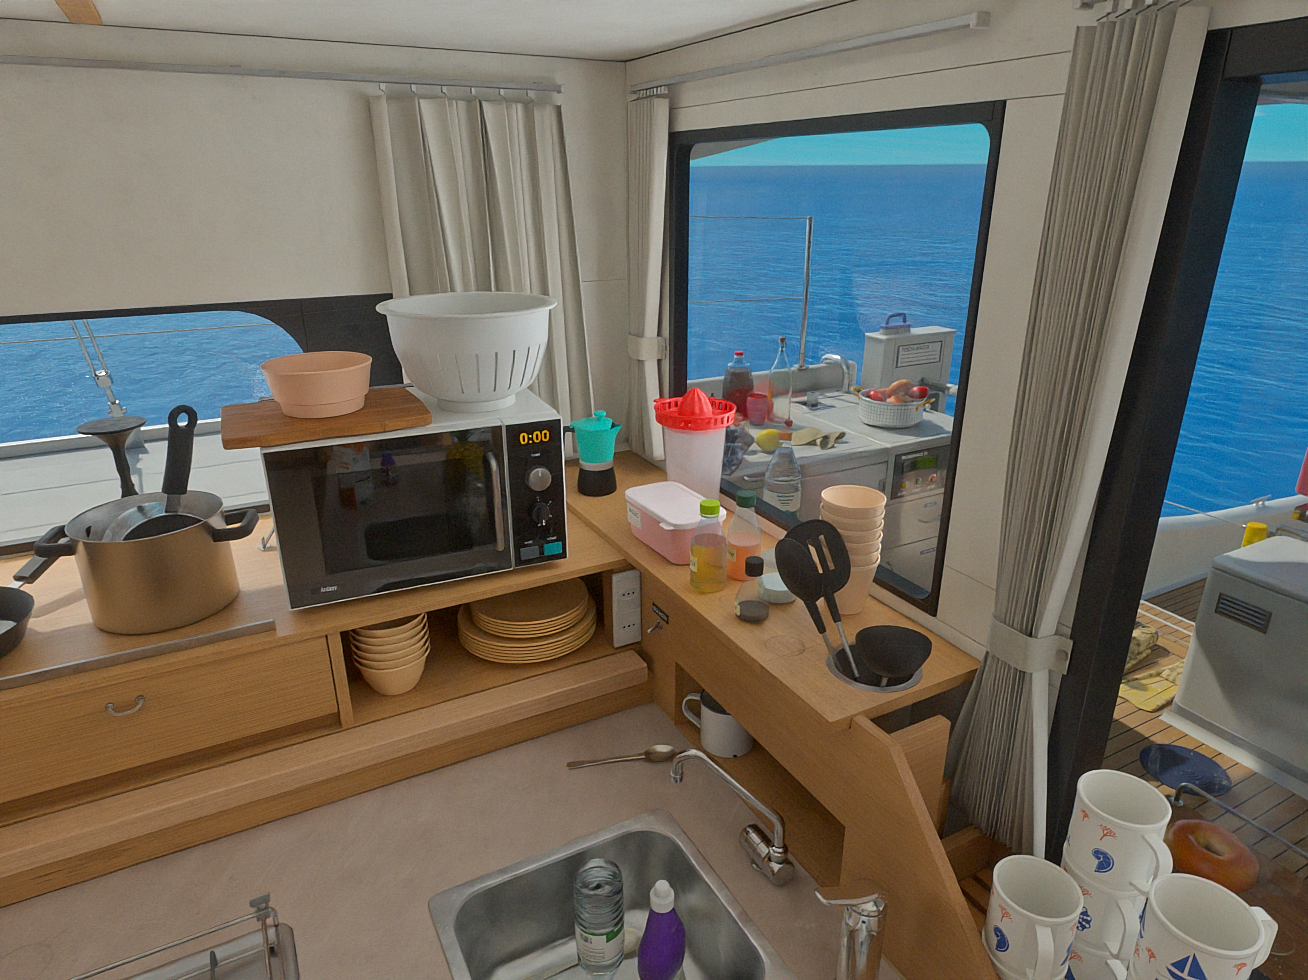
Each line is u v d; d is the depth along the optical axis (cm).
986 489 104.9
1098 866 86.7
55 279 134.9
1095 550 92.3
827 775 105.8
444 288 158.9
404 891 111.0
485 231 161.8
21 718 106.8
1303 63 67.9
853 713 99.6
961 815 119.0
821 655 111.7
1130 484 87.3
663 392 177.6
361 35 137.0
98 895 110.4
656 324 171.3
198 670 115.5
